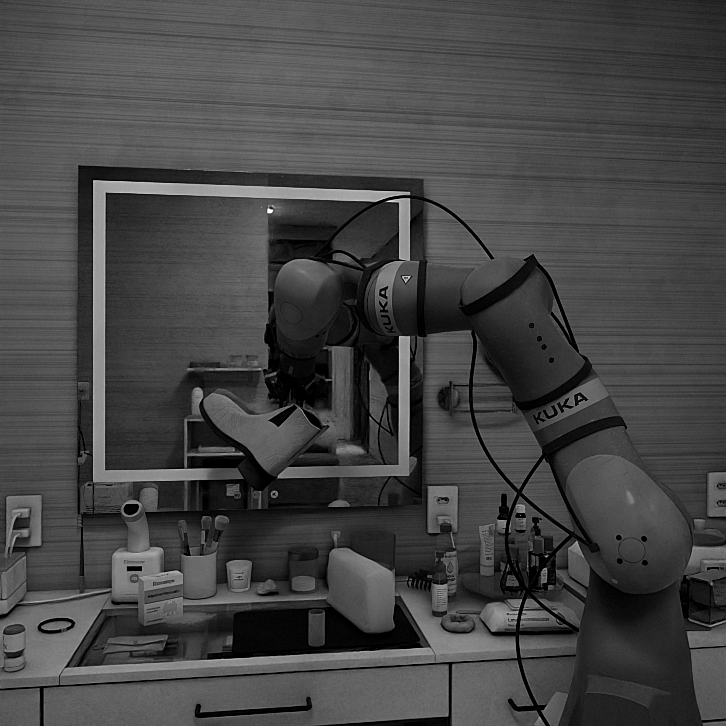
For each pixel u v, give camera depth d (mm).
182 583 1541
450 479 1867
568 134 1910
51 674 1266
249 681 1312
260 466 1492
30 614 1563
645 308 1943
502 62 1883
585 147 1916
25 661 1297
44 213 1722
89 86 1735
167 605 1521
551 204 1903
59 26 1725
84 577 1738
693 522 1965
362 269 1270
